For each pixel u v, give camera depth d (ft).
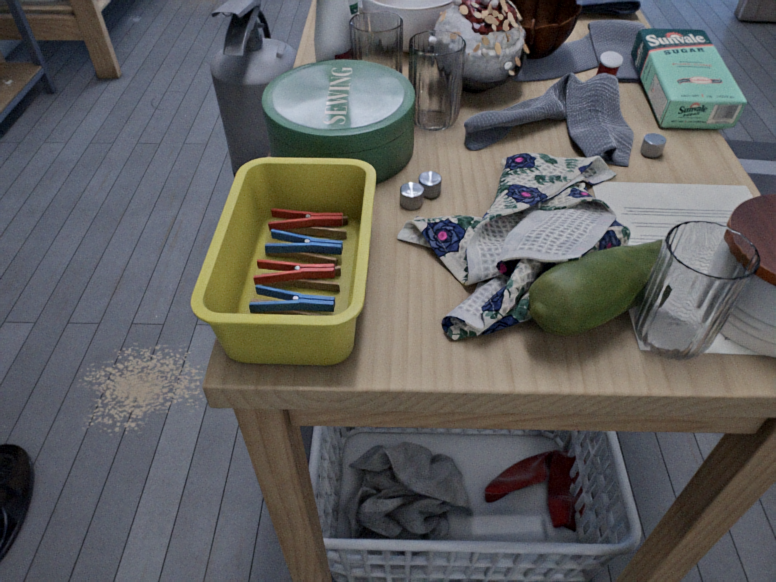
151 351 5.021
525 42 2.699
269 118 2.120
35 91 8.091
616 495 3.373
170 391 4.744
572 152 2.357
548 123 2.505
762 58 8.588
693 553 2.430
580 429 1.869
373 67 2.365
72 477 4.249
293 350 1.583
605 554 3.072
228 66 4.203
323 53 2.511
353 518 3.839
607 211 1.967
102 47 8.010
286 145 2.129
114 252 5.868
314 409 1.672
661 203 2.128
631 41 2.953
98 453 4.377
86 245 5.942
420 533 3.789
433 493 3.866
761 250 1.552
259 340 1.553
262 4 10.082
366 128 2.054
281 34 9.266
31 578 3.782
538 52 2.740
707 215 2.080
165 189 6.564
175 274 5.651
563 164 2.172
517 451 4.344
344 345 1.586
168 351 5.020
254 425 1.818
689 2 9.999
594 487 4.168
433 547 3.086
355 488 4.159
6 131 7.404
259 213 2.006
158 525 4.008
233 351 1.602
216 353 1.686
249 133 4.435
